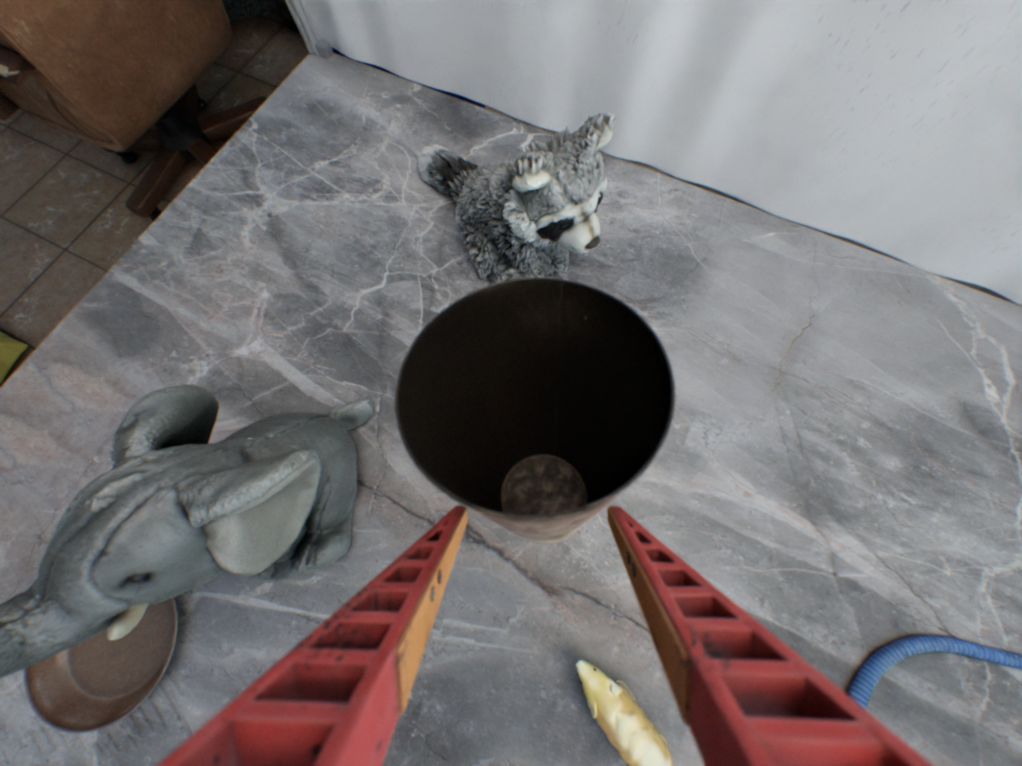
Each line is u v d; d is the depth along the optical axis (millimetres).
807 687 69
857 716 61
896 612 402
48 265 1375
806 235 540
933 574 412
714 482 442
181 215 562
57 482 450
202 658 396
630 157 580
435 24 541
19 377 490
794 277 521
